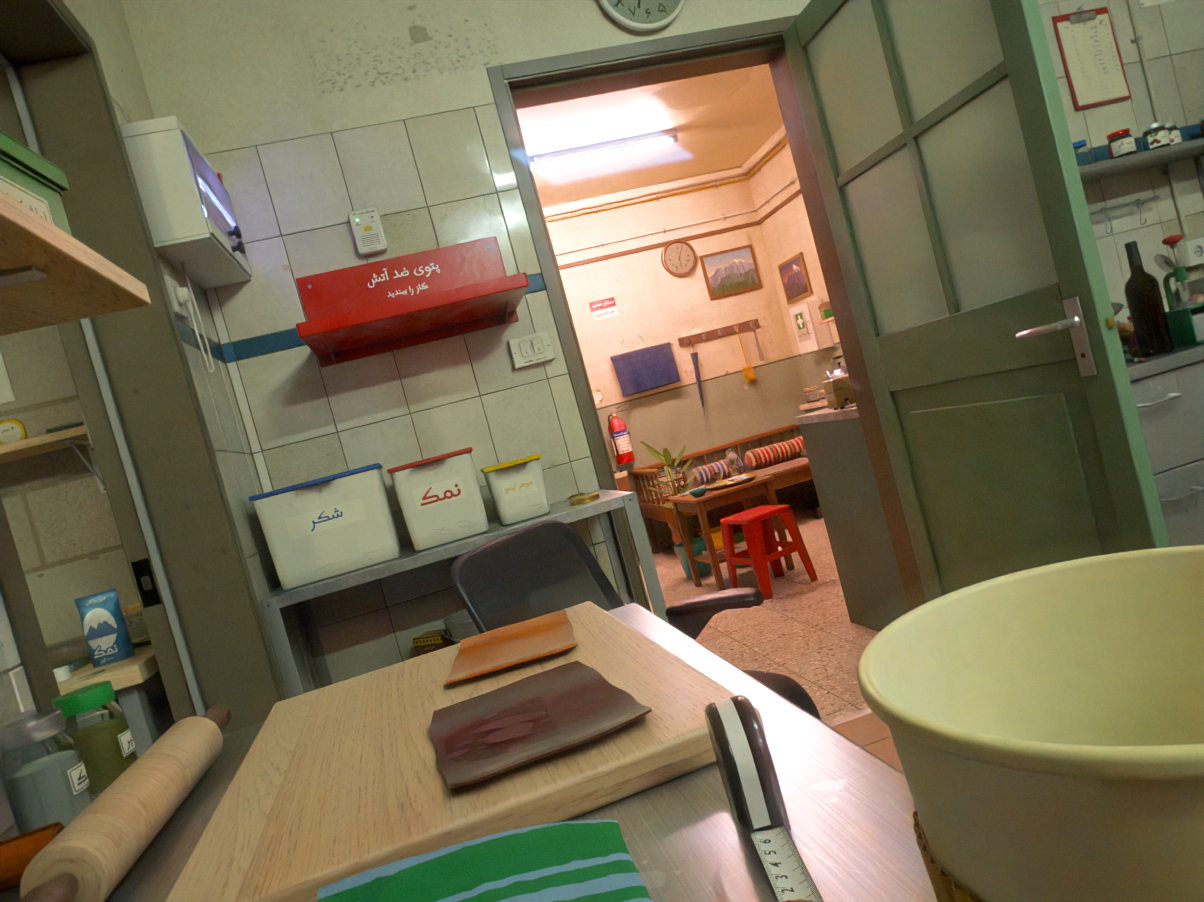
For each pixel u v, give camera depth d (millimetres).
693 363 6657
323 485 1956
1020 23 1734
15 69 1713
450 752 535
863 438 3044
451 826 435
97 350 1730
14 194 665
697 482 6505
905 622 170
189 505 1772
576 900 357
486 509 2381
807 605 3985
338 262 2307
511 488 2071
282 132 2282
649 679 581
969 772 119
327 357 2291
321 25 2309
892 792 392
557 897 361
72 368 1729
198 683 1769
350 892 389
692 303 6721
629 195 6553
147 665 1810
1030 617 179
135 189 1786
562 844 397
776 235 6626
